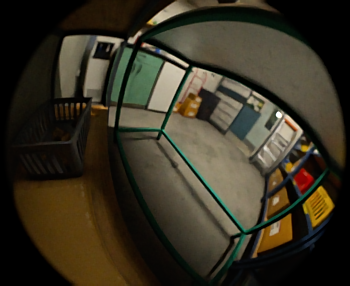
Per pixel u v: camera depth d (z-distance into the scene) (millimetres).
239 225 443
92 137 418
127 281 79
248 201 851
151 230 399
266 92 306
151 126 1202
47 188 128
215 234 478
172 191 648
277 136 1422
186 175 820
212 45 231
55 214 103
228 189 888
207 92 2162
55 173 178
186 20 112
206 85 2307
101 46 611
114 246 160
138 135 959
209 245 406
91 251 101
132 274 107
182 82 697
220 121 2541
